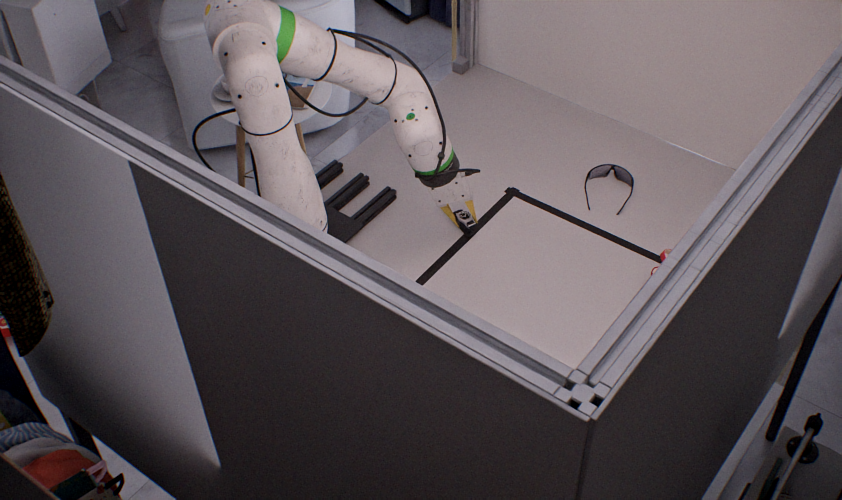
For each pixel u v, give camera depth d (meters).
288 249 1.038
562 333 2.188
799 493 2.041
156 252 1.255
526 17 2.716
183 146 4.121
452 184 2.248
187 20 3.621
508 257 2.358
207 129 3.950
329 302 1.047
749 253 1.160
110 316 1.510
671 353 1.032
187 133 3.969
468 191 2.294
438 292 2.280
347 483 1.313
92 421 1.945
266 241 1.054
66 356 1.789
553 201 2.498
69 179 1.291
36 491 0.645
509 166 2.598
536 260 2.350
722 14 2.336
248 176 3.666
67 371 1.844
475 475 1.072
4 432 1.567
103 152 1.177
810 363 3.273
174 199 1.133
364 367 1.085
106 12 4.877
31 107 1.231
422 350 0.985
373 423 1.155
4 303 1.186
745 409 1.848
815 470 2.079
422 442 1.105
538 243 2.391
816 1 2.174
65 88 3.819
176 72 3.700
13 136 1.324
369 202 2.457
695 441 1.473
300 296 1.080
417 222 2.448
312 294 1.060
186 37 3.598
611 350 0.943
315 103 3.386
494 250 2.376
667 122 2.627
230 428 1.471
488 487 1.070
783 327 1.783
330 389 1.173
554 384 0.909
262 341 1.213
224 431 1.496
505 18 2.765
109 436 1.932
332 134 4.169
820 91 1.243
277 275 1.085
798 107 1.205
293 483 1.442
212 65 3.710
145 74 4.495
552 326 2.203
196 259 1.192
